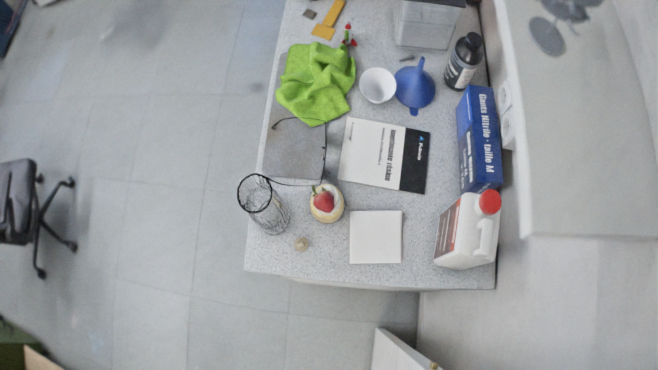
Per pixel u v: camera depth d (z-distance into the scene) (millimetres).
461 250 616
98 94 1940
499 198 594
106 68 1991
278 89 882
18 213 1261
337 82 887
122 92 1933
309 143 871
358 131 878
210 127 1853
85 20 2137
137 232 1709
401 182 844
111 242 1694
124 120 1881
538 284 589
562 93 309
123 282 1639
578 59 322
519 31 328
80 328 1560
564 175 287
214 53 1976
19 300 1577
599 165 289
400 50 943
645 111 307
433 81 909
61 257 1666
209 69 1948
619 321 331
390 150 864
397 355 934
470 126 776
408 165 854
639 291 302
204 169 1793
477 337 862
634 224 273
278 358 1555
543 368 507
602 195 281
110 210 1740
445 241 708
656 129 290
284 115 891
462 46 781
